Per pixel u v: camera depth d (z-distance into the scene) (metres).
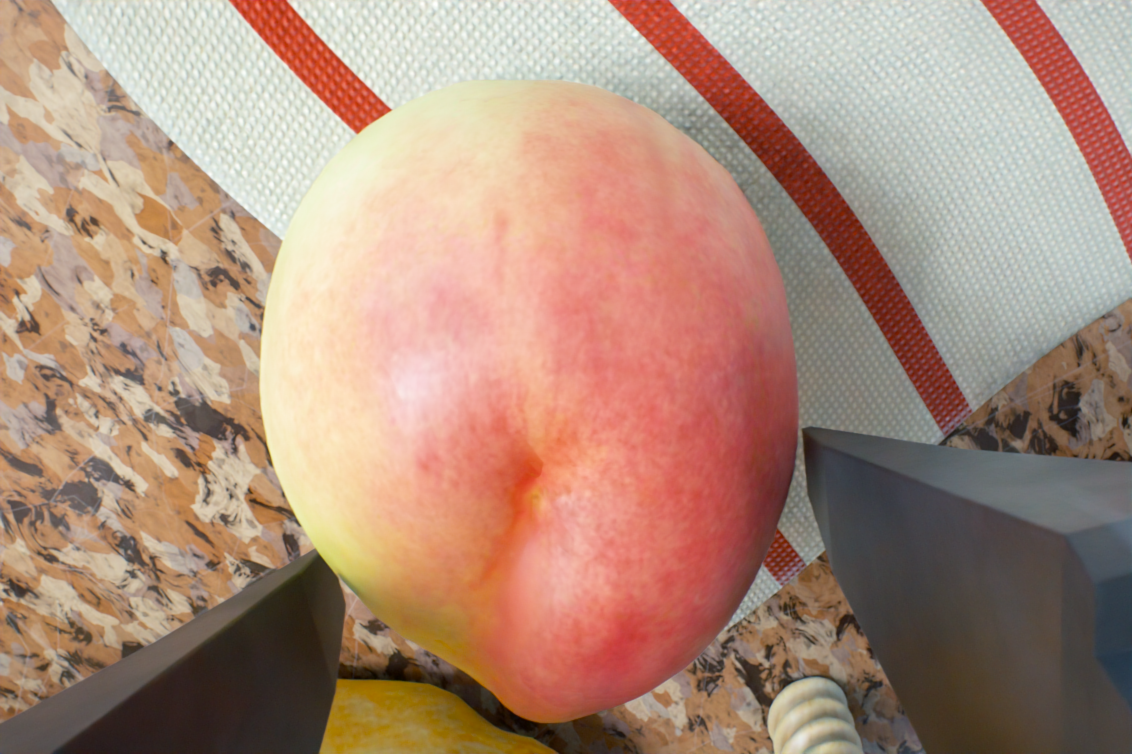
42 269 0.186
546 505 0.133
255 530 0.215
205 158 0.180
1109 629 0.084
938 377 0.216
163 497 0.210
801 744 0.239
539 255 0.125
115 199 0.182
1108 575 0.082
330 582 0.163
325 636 0.157
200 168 0.181
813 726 0.239
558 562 0.134
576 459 0.129
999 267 0.206
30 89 0.173
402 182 0.133
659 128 0.144
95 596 0.218
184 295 0.191
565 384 0.125
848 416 0.218
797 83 0.185
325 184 0.144
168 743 0.115
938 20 0.183
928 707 0.127
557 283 0.124
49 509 0.208
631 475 0.129
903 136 0.192
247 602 0.138
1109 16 0.186
